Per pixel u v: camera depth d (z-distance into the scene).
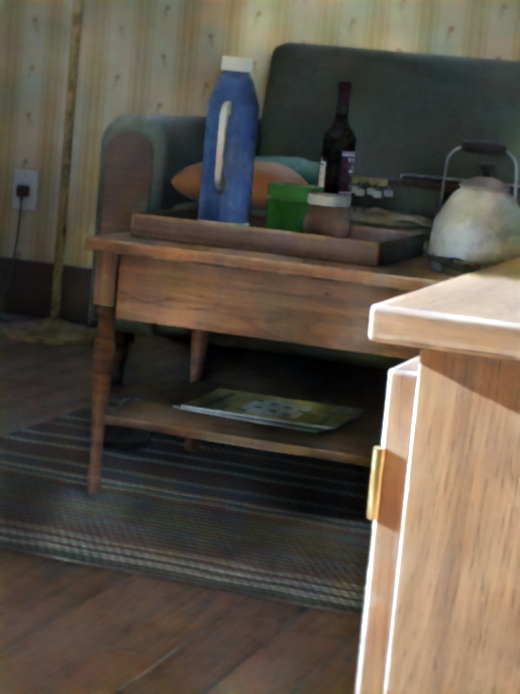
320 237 2.851
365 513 3.014
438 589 1.029
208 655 2.214
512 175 4.265
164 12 4.769
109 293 2.905
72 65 4.572
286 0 4.651
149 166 3.891
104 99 4.857
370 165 4.378
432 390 1.017
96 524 2.779
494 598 1.018
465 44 4.505
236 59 3.059
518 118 4.275
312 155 4.428
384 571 1.054
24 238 4.987
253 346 3.887
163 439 3.470
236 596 2.478
